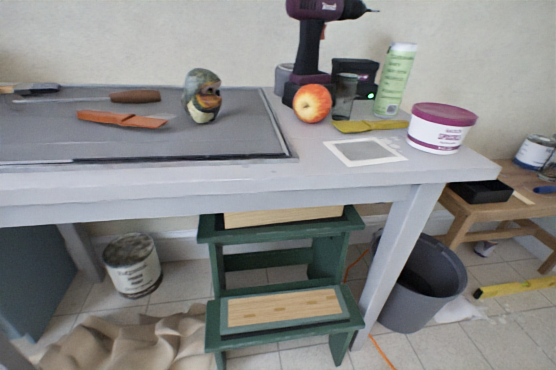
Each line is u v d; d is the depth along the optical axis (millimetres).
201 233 609
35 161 356
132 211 437
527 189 951
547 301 1085
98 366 756
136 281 943
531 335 961
